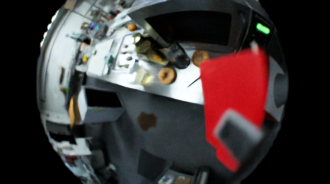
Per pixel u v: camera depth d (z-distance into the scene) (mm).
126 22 683
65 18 1370
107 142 1993
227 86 57
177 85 457
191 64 442
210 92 85
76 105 1359
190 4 173
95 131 2367
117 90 1992
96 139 2011
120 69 668
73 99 1328
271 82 261
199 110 1202
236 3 96
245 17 109
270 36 84
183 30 313
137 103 1678
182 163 1119
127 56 658
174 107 1368
